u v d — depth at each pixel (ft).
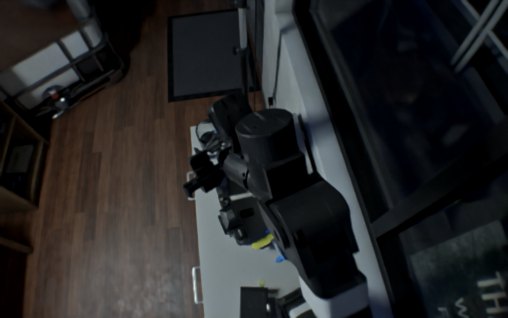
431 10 8.033
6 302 4.459
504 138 1.084
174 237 5.041
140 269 4.788
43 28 4.718
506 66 7.543
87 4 5.320
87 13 5.286
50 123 6.216
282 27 3.857
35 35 4.704
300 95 3.311
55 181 5.551
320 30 3.885
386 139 5.936
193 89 6.577
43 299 4.519
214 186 1.349
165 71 6.871
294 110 3.702
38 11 4.457
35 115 5.843
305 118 3.237
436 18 7.856
